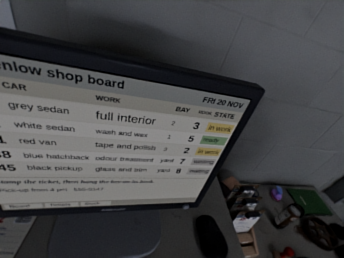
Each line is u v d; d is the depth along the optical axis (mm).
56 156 233
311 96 658
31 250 345
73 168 252
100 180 278
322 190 1203
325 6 468
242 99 240
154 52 481
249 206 661
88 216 404
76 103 196
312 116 728
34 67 167
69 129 213
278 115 697
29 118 195
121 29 435
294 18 475
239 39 490
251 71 558
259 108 661
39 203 281
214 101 232
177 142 263
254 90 236
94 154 244
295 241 790
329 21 494
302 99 662
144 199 334
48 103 190
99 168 262
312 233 808
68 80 180
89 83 186
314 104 685
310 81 614
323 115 733
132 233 403
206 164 309
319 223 894
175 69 201
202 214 504
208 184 350
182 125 245
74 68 174
